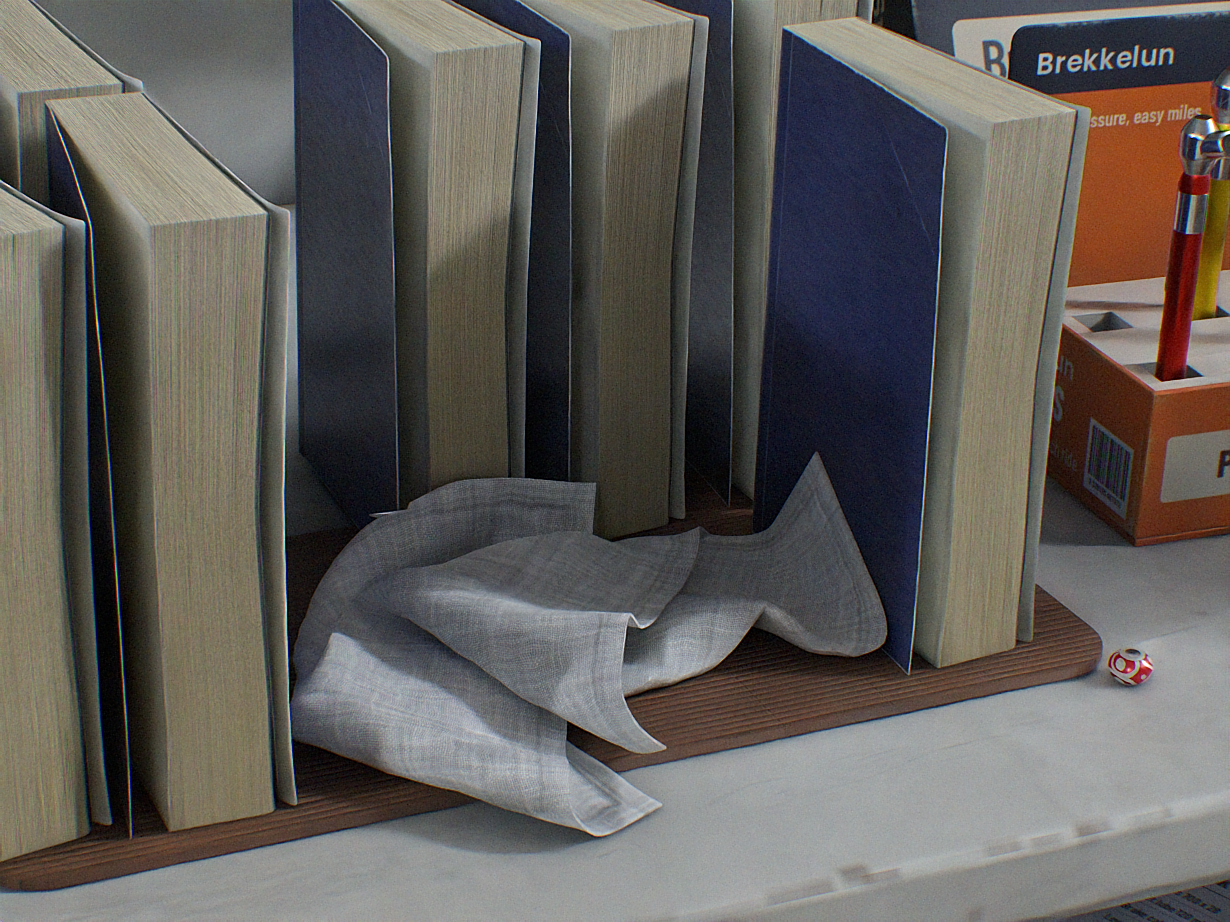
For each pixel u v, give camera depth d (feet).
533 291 3.060
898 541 2.837
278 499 2.450
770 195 3.065
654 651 2.803
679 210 3.022
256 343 2.375
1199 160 3.105
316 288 3.146
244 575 2.460
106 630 2.560
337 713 2.623
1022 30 3.300
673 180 2.980
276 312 2.384
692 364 3.265
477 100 2.822
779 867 2.546
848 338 2.871
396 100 2.873
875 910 2.554
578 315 3.034
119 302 2.423
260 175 4.121
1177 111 3.424
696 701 2.792
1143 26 3.357
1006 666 2.881
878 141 2.748
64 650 2.439
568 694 2.669
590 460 3.080
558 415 3.053
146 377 2.366
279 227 2.351
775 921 2.510
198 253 2.321
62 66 2.692
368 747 2.606
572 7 2.948
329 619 2.864
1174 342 3.203
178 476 2.395
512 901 2.480
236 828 2.549
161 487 2.393
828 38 2.873
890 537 2.852
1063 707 2.835
